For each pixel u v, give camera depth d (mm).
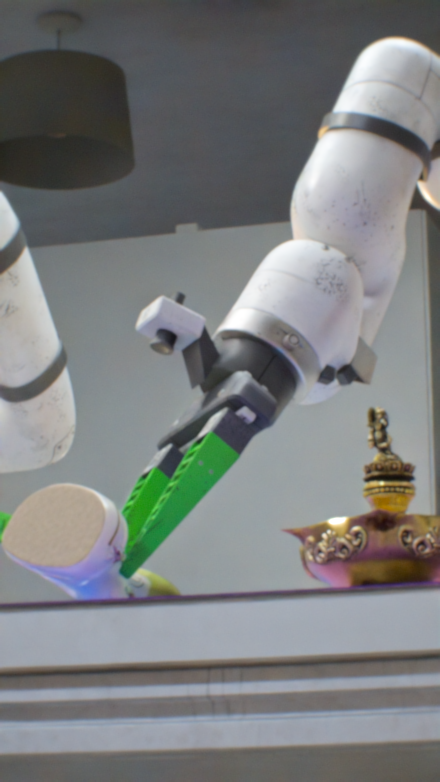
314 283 1541
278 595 995
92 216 5402
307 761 1455
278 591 991
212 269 3492
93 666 1008
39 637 1017
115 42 4396
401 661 983
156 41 4393
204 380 1515
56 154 4366
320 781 1607
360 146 1611
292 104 4717
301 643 986
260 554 3356
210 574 3370
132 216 5405
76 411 3497
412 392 3351
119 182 5174
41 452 1843
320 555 1133
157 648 1002
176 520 1436
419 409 3342
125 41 4391
